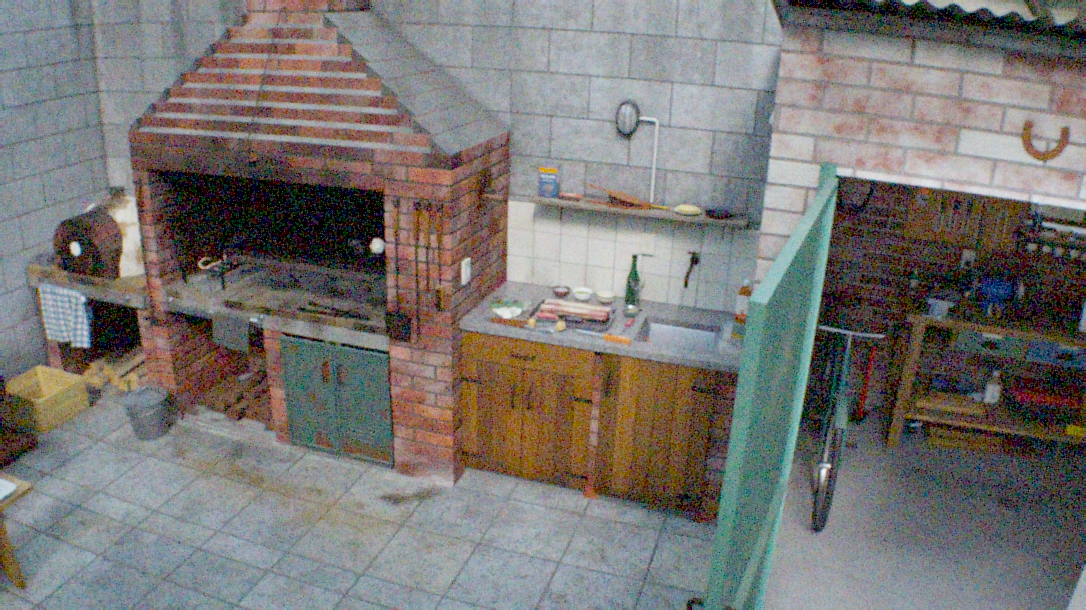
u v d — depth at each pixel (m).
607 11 3.905
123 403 4.358
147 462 4.255
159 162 4.097
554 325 3.949
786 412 2.268
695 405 3.781
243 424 4.639
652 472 3.973
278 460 4.370
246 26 3.998
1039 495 4.261
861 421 5.028
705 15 3.776
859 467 4.534
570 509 4.088
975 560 3.732
